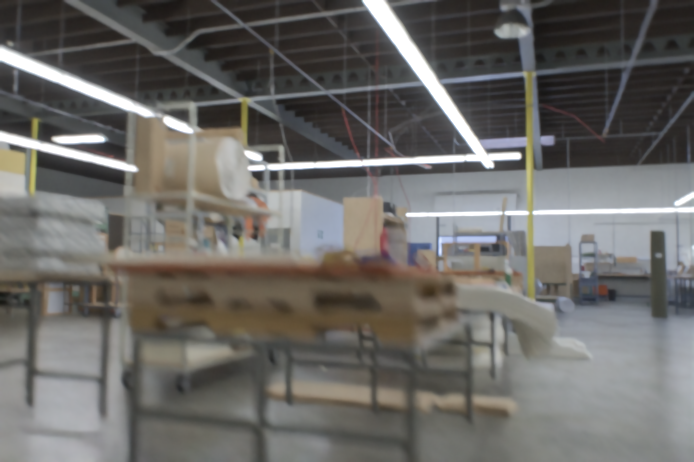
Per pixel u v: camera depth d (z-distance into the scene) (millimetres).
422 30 9955
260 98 12750
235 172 4605
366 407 3748
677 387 4577
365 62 11559
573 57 10678
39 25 10358
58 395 3970
